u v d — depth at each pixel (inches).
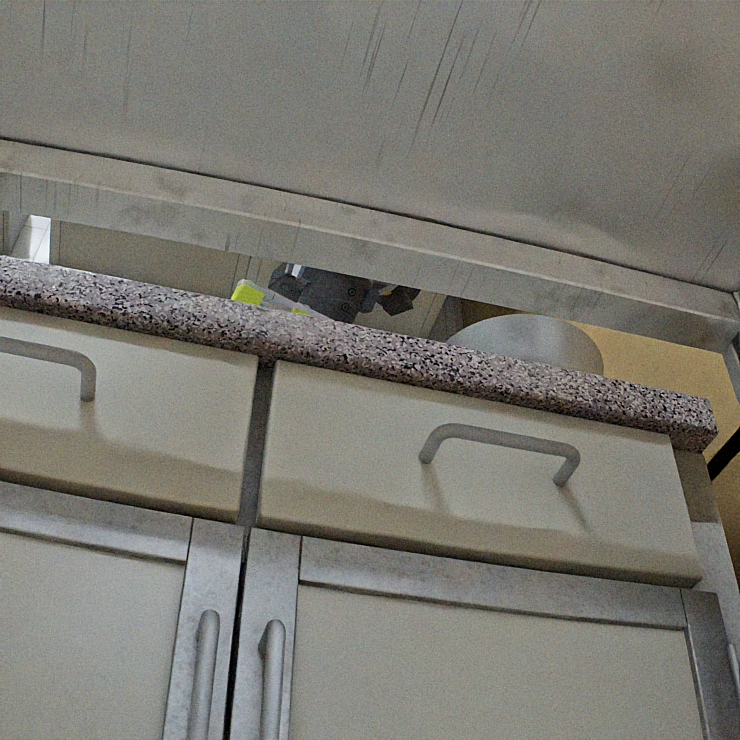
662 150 23.59
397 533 23.11
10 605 19.07
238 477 22.93
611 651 22.62
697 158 23.73
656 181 24.35
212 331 25.67
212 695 18.83
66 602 19.54
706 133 23.12
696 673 22.55
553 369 28.55
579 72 21.94
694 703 22.12
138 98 22.57
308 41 21.44
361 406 25.71
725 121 22.81
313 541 22.25
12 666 18.14
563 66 21.83
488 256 25.03
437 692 20.59
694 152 23.59
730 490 29.93
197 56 21.71
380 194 24.88
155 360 24.76
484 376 27.45
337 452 24.36
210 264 59.12
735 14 20.48
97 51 21.51
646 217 25.28
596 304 25.81
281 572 21.41
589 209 25.13
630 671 22.34
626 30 21.01
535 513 24.79
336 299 31.47
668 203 24.89
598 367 32.20
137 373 24.28
